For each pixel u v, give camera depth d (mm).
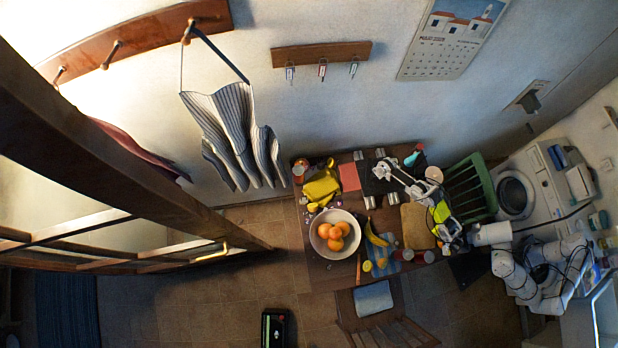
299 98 808
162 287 1597
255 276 1688
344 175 1222
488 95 950
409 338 1521
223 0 408
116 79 521
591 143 1118
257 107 809
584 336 796
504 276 759
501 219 1712
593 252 912
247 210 1885
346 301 1242
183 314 1530
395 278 1297
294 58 615
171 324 1487
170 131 816
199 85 646
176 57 529
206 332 1492
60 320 1317
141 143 833
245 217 1862
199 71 597
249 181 1326
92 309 1425
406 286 1686
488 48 654
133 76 535
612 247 849
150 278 1614
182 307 1551
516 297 1590
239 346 1469
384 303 1191
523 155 1413
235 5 441
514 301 1597
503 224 840
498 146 1728
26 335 1151
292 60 621
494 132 1410
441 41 617
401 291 1266
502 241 836
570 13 445
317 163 1187
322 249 1037
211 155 917
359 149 1302
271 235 1816
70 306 1396
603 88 917
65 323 1318
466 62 714
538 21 511
